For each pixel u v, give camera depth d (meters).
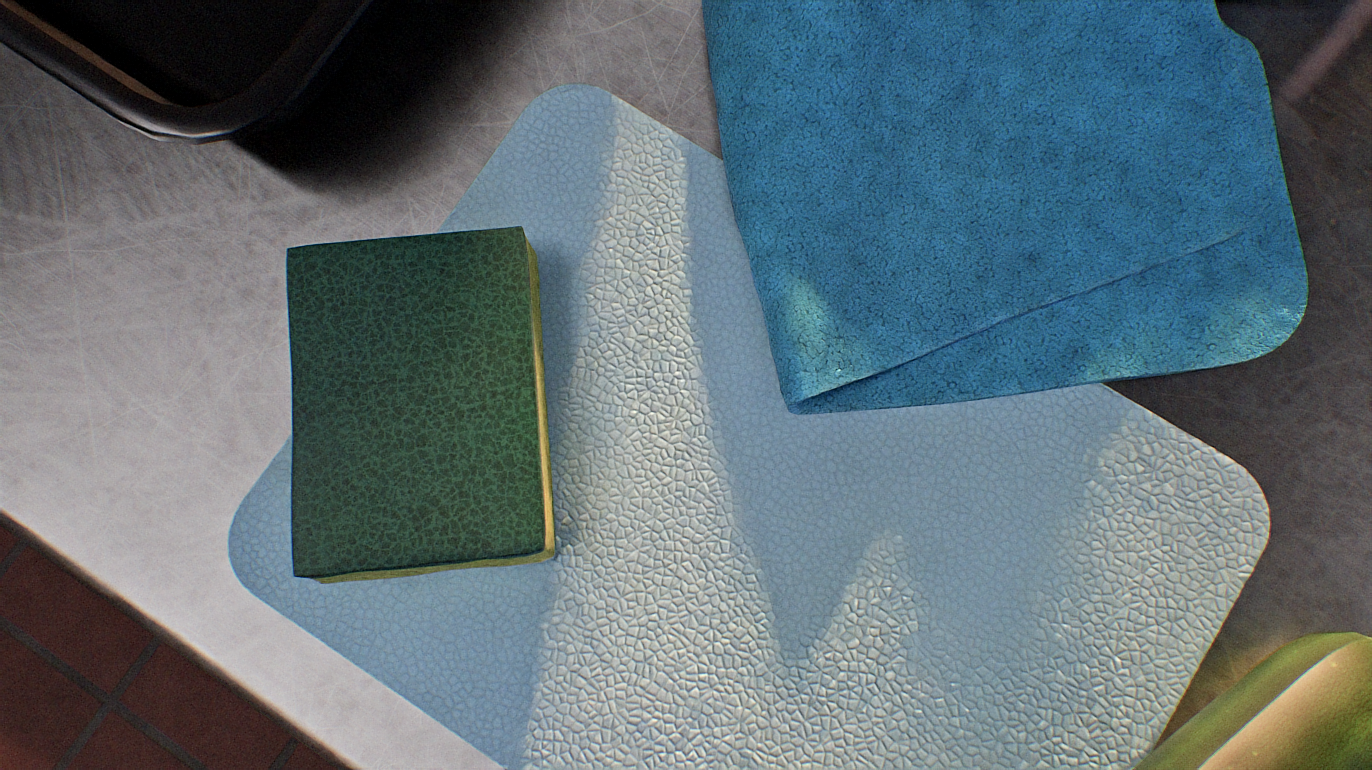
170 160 0.363
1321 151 0.353
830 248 0.338
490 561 0.316
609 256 0.349
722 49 0.349
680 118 0.361
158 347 0.352
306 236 0.357
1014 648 0.323
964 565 0.328
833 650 0.324
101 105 0.317
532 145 0.357
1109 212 0.346
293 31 0.370
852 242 0.340
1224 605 0.324
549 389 0.341
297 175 0.361
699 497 0.334
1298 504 0.333
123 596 0.338
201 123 0.316
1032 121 0.352
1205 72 0.349
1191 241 0.343
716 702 0.323
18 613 1.257
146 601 0.337
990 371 0.335
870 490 0.333
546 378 0.342
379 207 0.359
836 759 0.319
